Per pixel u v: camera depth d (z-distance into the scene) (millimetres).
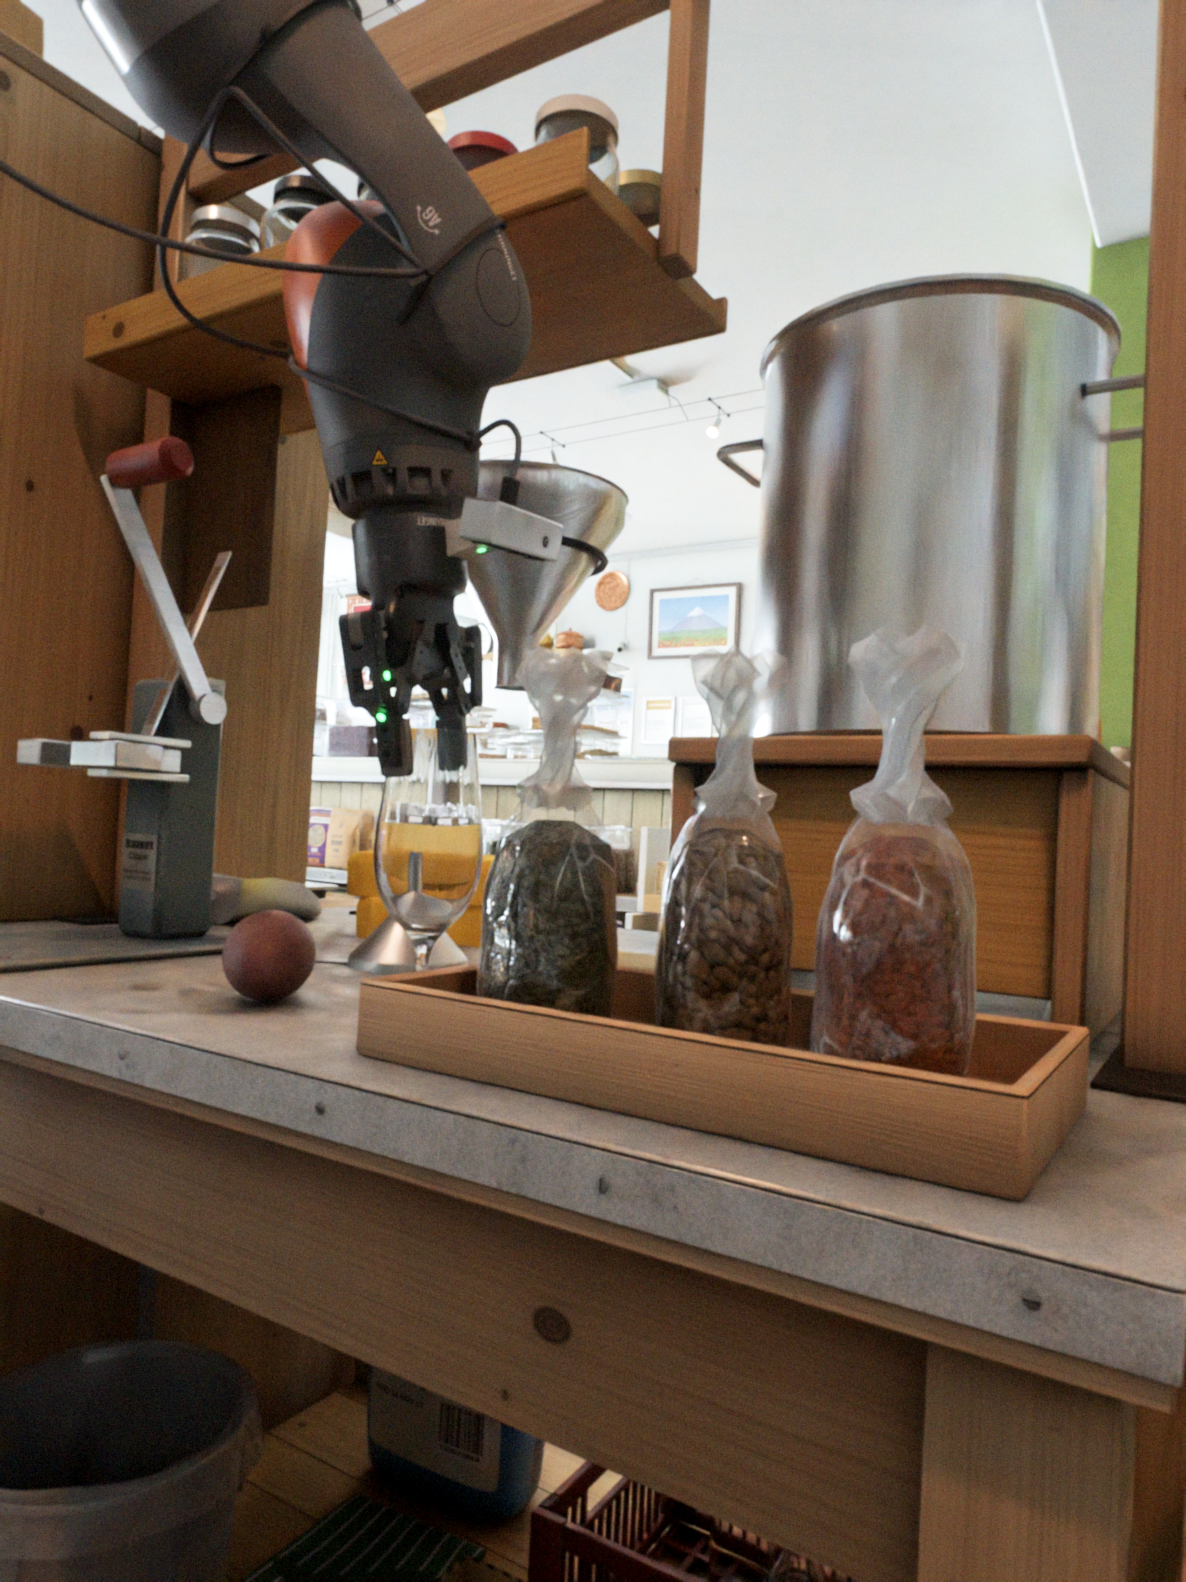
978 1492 345
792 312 4055
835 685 747
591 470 5960
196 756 932
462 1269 490
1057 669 728
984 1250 334
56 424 1079
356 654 640
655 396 4784
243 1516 1152
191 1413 975
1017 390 721
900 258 3643
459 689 723
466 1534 1142
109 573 1134
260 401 1085
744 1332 413
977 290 720
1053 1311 322
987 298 721
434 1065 513
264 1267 563
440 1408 1182
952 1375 351
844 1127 401
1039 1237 336
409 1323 506
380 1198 520
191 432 1150
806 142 3063
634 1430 437
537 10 883
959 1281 338
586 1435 450
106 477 838
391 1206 516
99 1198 645
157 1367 985
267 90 556
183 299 957
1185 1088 549
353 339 627
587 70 2819
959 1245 338
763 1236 374
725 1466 415
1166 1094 535
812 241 3568
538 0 883
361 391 638
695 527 6960
